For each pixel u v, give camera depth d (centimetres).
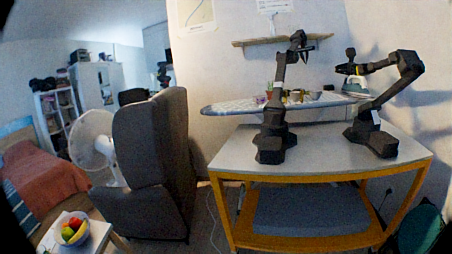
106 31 247.1
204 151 145.0
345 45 101.7
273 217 69.1
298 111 121.9
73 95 197.9
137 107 58.9
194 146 145.3
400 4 39.2
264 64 116.7
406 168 30.4
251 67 118.8
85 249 26.8
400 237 30.0
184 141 95.8
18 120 91.5
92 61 228.7
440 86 27.4
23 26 62.2
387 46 60.7
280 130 59.9
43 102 135.2
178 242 81.8
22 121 100.6
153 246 76.1
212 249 76.8
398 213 35.0
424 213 23.1
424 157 26.6
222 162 55.2
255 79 120.8
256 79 120.7
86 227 33.7
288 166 46.8
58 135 170.8
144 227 68.1
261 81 120.5
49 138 141.1
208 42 118.5
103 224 42.8
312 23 102.3
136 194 63.4
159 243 79.4
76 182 90.4
